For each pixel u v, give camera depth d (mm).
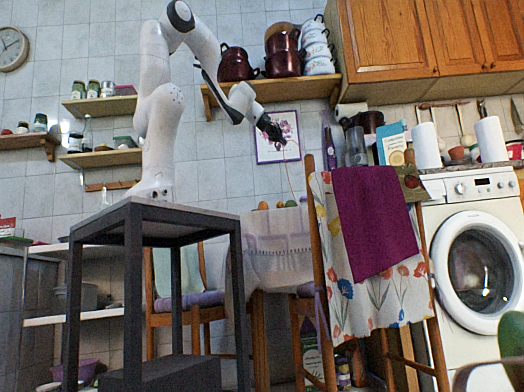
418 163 1672
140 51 1108
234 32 2390
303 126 2256
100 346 1908
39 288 1796
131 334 696
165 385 805
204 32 1267
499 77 2141
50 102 2216
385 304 919
